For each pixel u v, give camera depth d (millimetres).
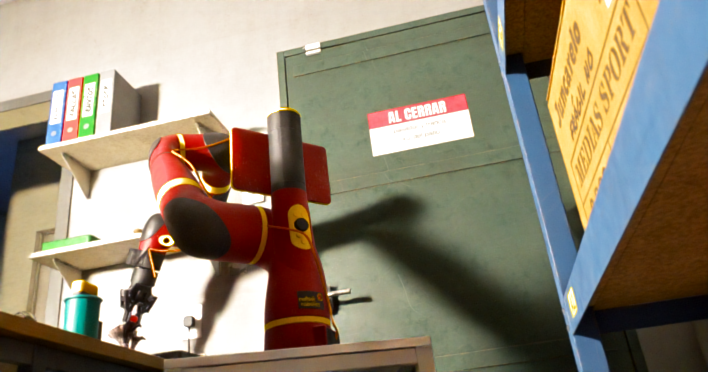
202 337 2081
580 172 714
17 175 4034
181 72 2585
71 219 2405
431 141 2188
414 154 2185
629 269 619
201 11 2703
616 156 393
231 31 2615
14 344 1099
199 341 2078
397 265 2033
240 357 1026
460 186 2096
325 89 2387
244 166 1397
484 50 2295
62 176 2490
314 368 1028
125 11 2812
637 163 351
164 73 2604
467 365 1850
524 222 1994
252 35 2579
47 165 4011
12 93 2762
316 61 2445
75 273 2253
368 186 2168
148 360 1461
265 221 1364
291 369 1024
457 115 2207
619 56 506
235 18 2640
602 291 694
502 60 918
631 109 342
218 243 1297
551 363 1805
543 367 1805
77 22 2855
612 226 440
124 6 2827
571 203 1985
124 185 2414
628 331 1790
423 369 1038
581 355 739
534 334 1848
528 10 840
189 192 1364
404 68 2343
